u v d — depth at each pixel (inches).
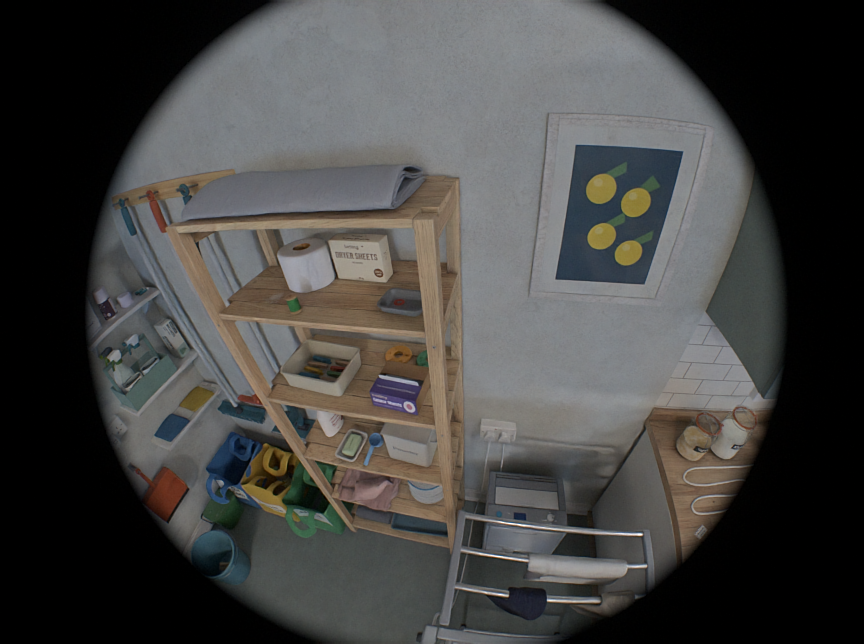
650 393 39.51
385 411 33.06
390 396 31.82
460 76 23.77
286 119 28.41
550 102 23.56
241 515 65.29
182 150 32.26
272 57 25.02
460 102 24.97
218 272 38.53
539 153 26.09
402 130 27.25
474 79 23.71
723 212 24.90
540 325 36.78
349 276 31.56
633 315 33.33
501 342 39.58
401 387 32.63
